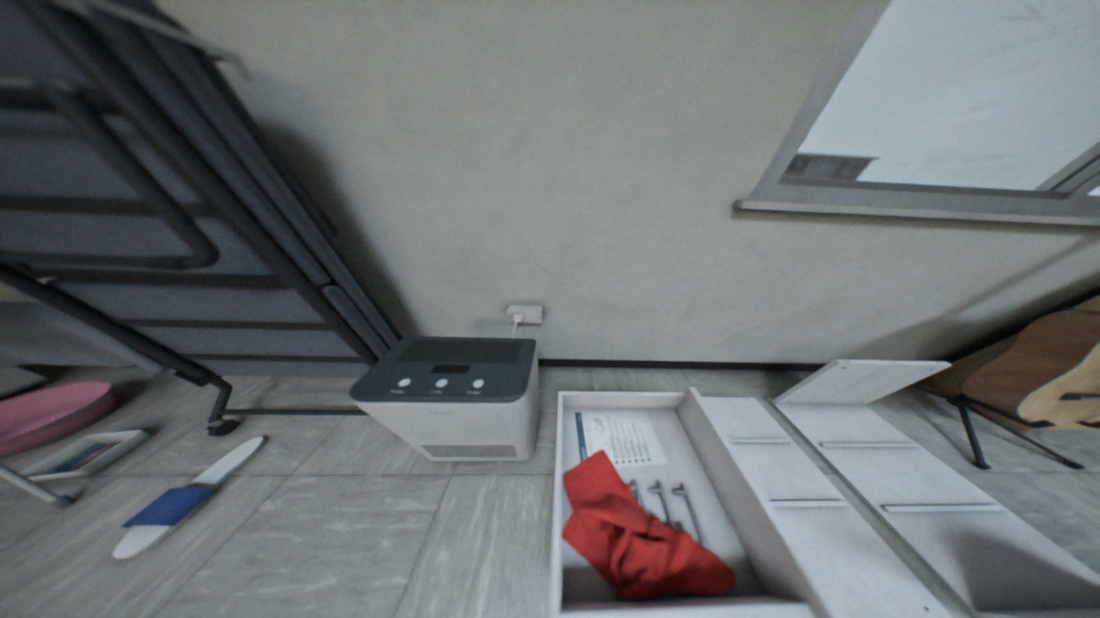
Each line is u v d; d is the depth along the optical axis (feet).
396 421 1.447
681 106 1.373
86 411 2.219
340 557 1.555
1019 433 2.497
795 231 1.931
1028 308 2.608
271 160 1.191
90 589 1.391
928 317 2.692
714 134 1.469
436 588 1.455
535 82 1.295
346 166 1.565
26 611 1.313
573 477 1.527
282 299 1.513
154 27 0.803
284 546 1.589
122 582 1.420
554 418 2.570
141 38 0.819
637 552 1.107
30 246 1.236
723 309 2.559
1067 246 2.062
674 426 1.915
